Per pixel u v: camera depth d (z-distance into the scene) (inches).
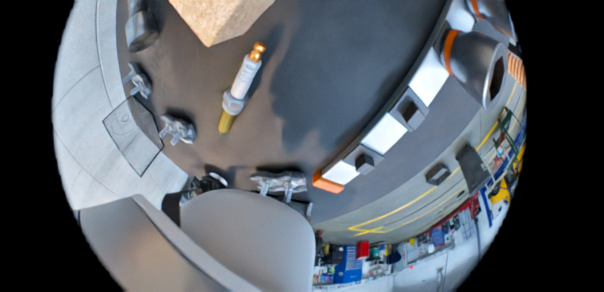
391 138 3.15
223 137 4.89
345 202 5.92
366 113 3.30
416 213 92.66
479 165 23.28
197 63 3.48
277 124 4.03
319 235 126.21
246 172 5.87
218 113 4.31
